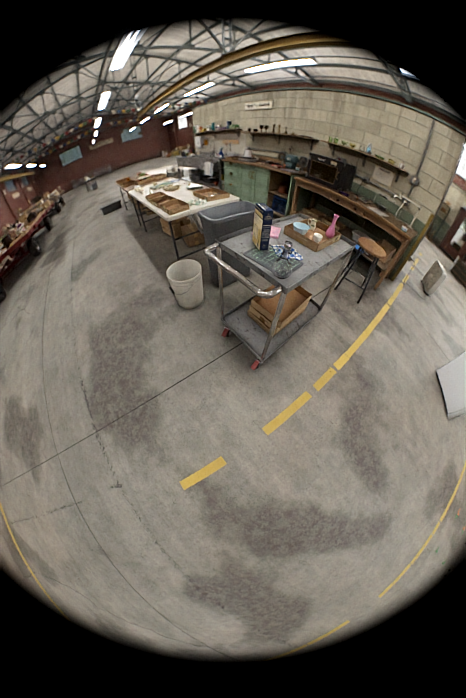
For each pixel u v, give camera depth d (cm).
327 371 137.4
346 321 162.6
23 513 53.9
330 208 223.0
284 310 129.9
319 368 139.0
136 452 107.7
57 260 249.6
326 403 124.5
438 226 320.8
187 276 167.6
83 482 89.9
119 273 204.5
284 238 90.5
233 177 274.1
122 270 207.3
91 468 97.2
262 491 95.5
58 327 164.6
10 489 62.6
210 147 289.9
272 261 78.5
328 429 114.5
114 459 103.4
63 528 62.0
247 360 143.9
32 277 233.7
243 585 53.9
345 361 141.2
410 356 140.5
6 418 103.0
